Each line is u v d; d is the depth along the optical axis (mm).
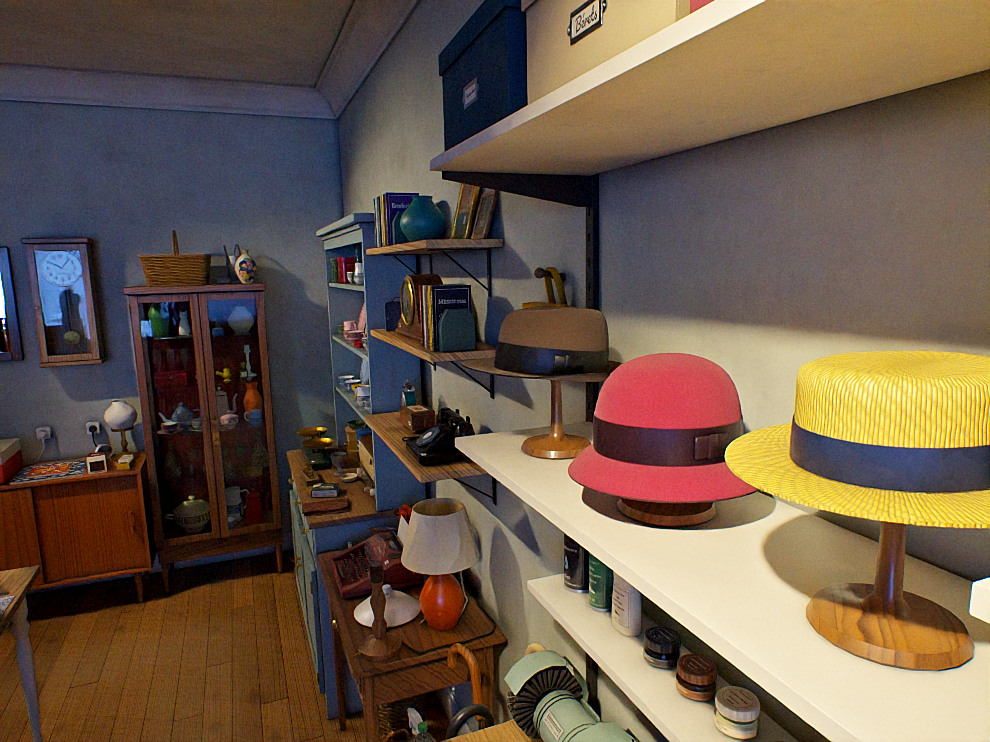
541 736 1236
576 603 1293
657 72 603
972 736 456
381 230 2322
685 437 778
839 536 787
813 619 593
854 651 548
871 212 760
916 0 447
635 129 860
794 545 765
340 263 3159
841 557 732
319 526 2564
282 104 3932
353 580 2278
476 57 972
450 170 1189
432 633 1981
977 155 648
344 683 2710
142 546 3645
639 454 791
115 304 3799
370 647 1867
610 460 818
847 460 503
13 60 3299
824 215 820
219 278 3684
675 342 1120
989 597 338
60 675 3049
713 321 1026
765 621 606
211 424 3716
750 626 599
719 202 992
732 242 973
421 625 2026
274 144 3986
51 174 3597
